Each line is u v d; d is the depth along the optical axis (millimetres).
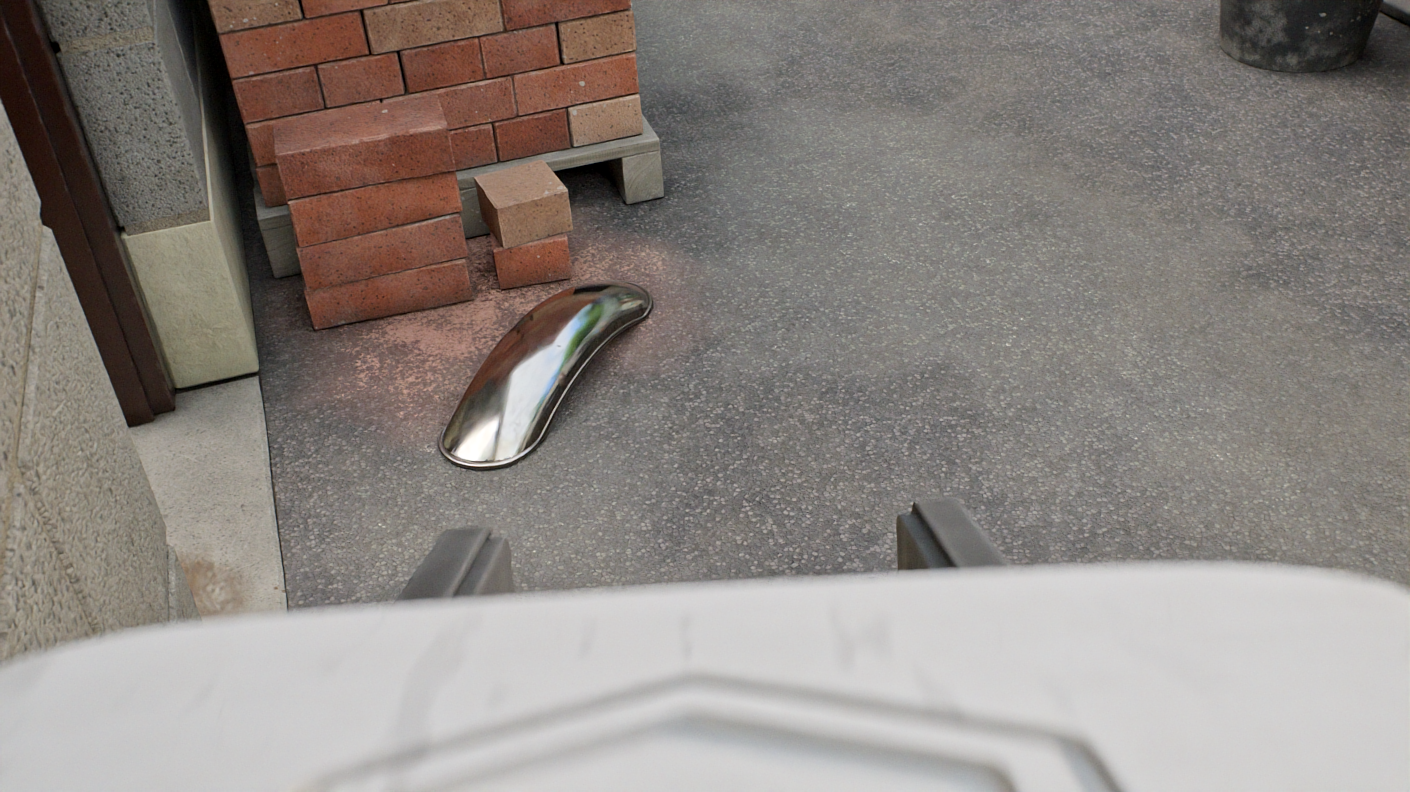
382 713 76
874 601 90
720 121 2355
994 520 1530
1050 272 1916
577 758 70
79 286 1647
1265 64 2356
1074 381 1718
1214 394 1680
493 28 1947
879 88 2417
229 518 1614
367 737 73
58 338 712
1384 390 1666
